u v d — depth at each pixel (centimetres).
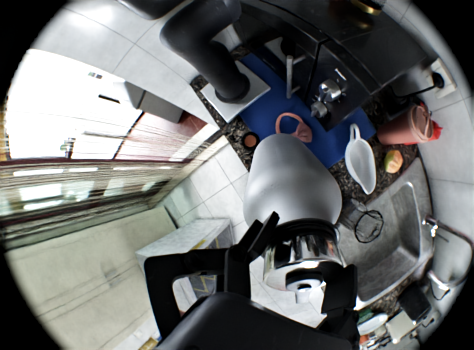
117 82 78.3
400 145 28.9
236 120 45.1
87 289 42.3
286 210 11.8
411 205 29.9
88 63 16.1
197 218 159.1
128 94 84.9
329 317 6.0
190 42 17.2
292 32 16.1
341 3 9.4
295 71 27.2
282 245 9.4
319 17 12.2
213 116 47.3
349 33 11.2
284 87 39.6
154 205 179.7
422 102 14.0
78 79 57.8
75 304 25.6
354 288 6.3
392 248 42.5
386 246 44.0
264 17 17.1
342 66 13.7
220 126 46.8
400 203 37.1
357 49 11.6
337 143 36.5
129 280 77.4
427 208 24.1
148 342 184.9
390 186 31.1
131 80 32.5
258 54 36.4
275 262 8.7
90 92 81.5
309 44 15.7
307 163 13.5
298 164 13.4
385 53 9.6
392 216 43.2
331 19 11.6
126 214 142.4
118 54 21.3
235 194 143.7
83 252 56.8
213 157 147.8
